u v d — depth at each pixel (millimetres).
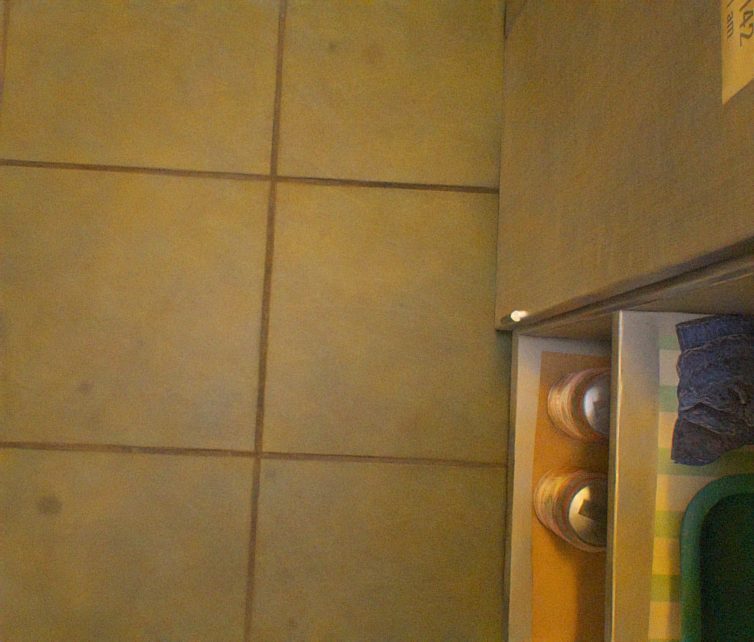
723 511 598
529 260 764
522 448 891
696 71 429
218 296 1011
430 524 1004
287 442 1003
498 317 888
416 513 1004
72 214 1009
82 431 992
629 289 548
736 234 378
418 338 1020
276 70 1035
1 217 1005
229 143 1025
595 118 591
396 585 997
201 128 1024
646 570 597
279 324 1013
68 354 997
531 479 889
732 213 383
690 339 608
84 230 1008
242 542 991
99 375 997
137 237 1011
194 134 1023
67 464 987
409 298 1023
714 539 598
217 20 1035
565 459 891
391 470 1006
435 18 1049
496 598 1002
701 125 420
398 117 1038
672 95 458
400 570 998
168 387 1000
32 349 995
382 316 1019
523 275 784
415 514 1004
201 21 1034
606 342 904
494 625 999
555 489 811
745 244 384
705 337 609
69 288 1003
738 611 595
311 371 1010
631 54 525
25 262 1002
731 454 606
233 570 988
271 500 997
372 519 1001
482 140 1041
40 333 997
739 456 606
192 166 1020
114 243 1009
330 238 1023
